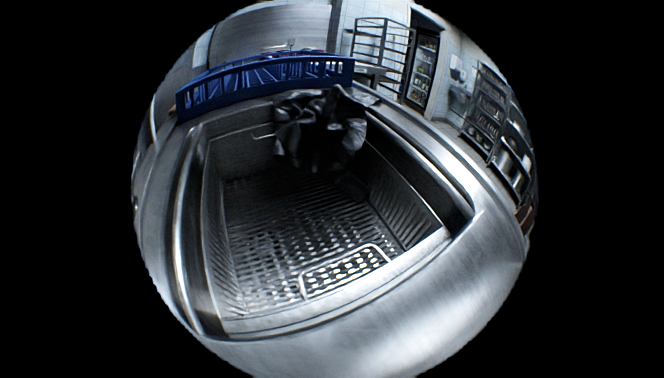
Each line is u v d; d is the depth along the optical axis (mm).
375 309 109
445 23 1061
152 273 69
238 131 332
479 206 193
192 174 271
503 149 1635
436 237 204
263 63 316
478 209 189
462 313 94
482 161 2124
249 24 742
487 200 204
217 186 324
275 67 444
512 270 109
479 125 2239
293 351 79
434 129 312
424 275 129
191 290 129
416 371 53
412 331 92
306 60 359
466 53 1584
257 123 358
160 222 122
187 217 207
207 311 136
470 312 92
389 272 171
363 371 67
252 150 382
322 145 397
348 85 465
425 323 96
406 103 3109
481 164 2042
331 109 309
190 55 383
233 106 337
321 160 420
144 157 199
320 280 268
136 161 117
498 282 106
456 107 2588
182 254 116
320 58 369
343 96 328
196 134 253
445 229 213
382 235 338
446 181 220
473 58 1503
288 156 334
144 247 84
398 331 94
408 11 985
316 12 900
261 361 64
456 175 233
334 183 420
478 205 194
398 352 79
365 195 394
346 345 87
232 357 54
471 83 1968
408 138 298
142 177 158
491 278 114
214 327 113
